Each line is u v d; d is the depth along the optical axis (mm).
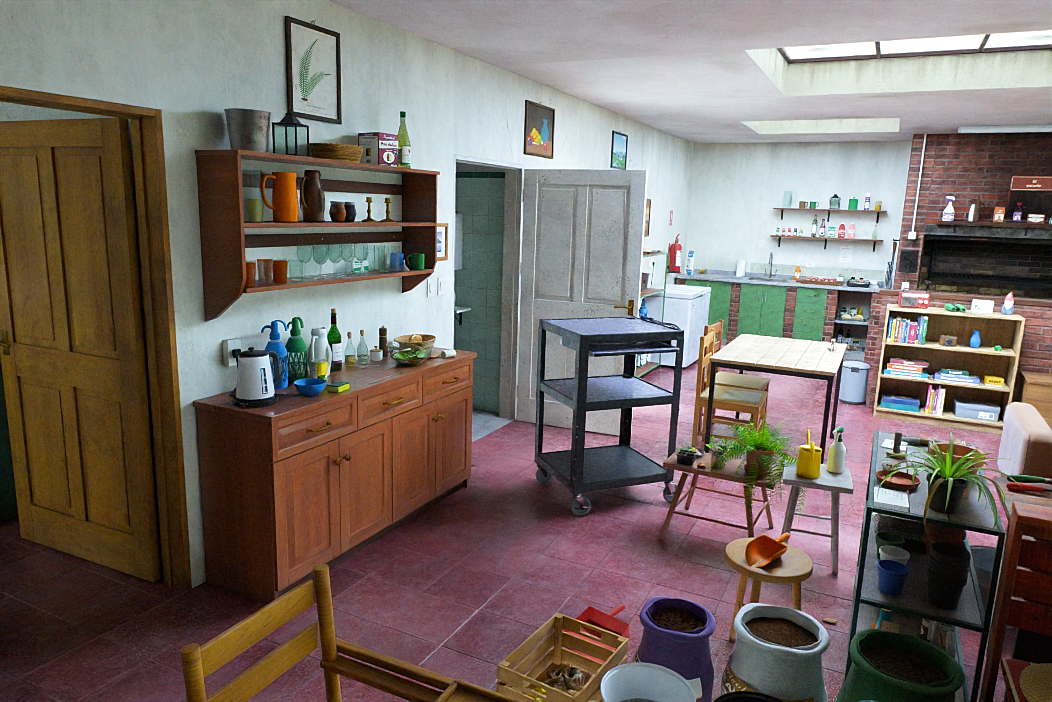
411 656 2797
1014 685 1991
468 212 5976
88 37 2552
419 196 4210
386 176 4120
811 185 9453
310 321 3707
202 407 3084
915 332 6189
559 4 3495
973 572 2667
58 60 2471
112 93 2652
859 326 9467
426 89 4365
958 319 6285
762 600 3289
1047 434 3946
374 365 3872
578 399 3955
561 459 4487
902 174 8970
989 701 2189
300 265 3599
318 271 3717
